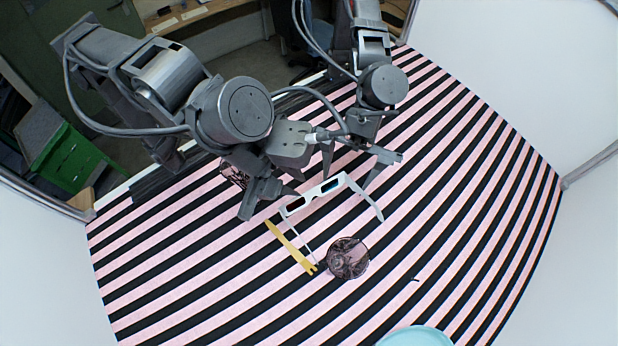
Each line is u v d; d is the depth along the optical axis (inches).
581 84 15.50
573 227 14.67
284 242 20.08
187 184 23.37
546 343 7.99
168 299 16.72
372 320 16.08
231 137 7.63
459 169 23.88
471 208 21.19
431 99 30.05
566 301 9.31
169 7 60.34
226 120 7.28
